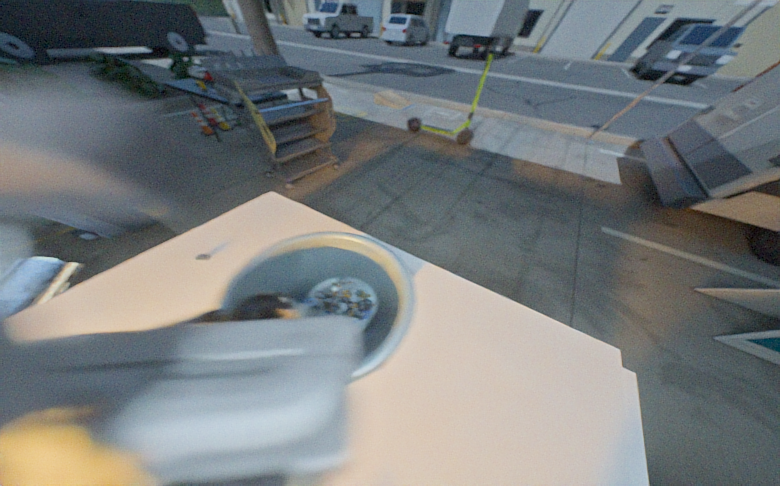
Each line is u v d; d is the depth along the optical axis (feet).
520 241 5.436
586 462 1.112
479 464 1.085
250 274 0.963
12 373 0.166
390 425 1.169
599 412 1.262
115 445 0.218
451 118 12.043
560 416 1.239
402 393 1.272
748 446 2.905
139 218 4.782
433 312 1.636
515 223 5.923
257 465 0.185
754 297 4.032
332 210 5.865
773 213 4.479
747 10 6.220
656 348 3.753
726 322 4.181
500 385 1.329
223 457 0.193
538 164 8.585
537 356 1.459
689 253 5.482
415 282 1.813
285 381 0.246
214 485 0.170
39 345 0.180
